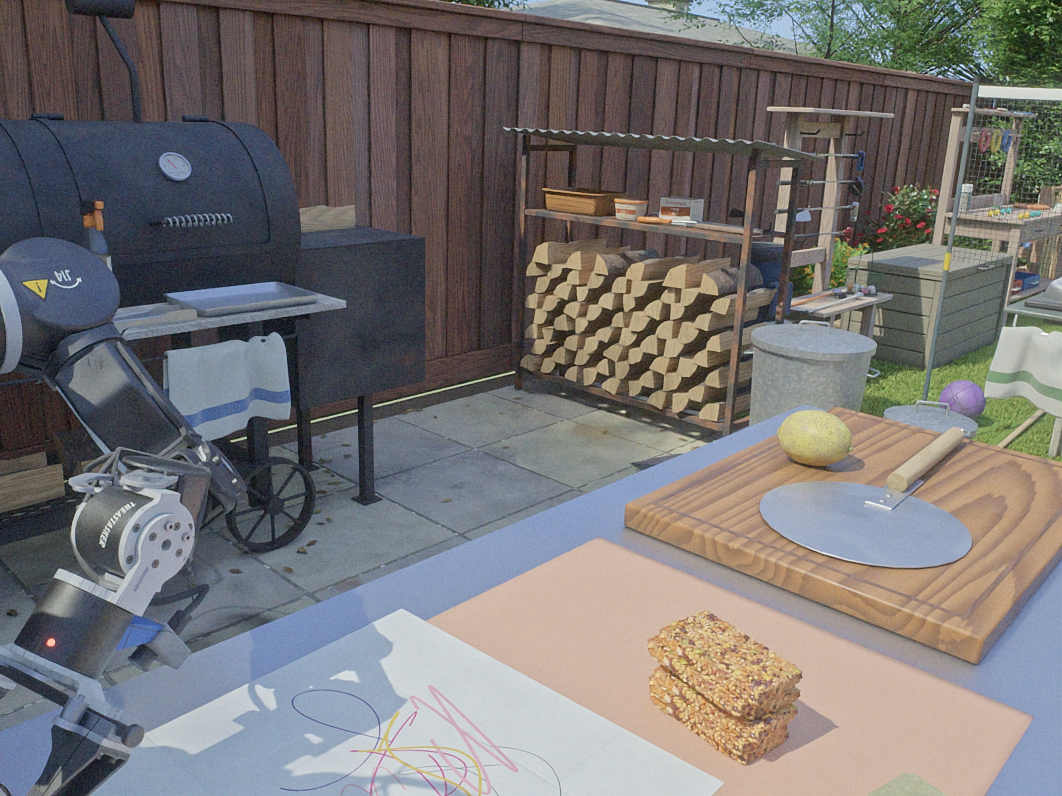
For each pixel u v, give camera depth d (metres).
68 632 0.551
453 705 0.729
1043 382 2.643
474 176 4.538
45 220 2.208
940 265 5.324
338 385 3.015
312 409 4.120
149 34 3.253
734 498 1.078
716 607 0.892
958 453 1.254
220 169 2.562
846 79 7.027
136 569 0.571
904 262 5.400
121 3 2.609
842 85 7.044
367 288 3.011
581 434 4.057
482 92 4.450
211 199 2.520
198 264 2.526
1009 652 0.830
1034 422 4.449
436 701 0.733
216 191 2.534
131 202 2.363
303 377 2.908
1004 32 9.473
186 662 0.773
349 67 3.863
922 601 0.856
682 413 3.976
